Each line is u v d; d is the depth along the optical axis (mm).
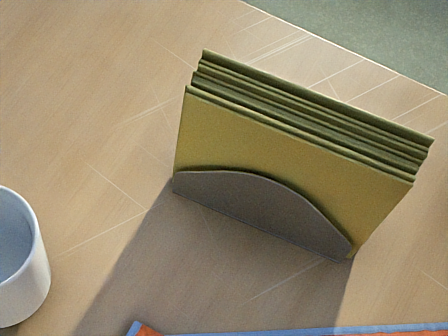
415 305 473
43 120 525
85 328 464
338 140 385
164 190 504
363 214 423
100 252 485
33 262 390
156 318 467
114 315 468
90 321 466
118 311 469
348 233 451
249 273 480
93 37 555
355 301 473
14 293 397
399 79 543
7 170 509
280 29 560
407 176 376
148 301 472
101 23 560
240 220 493
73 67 544
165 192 503
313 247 479
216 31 559
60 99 533
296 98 393
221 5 569
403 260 485
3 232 461
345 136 390
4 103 531
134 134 522
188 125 424
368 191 399
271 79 396
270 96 397
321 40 556
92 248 486
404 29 1374
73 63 545
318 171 404
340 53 552
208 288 476
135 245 487
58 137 520
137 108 530
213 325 466
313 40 556
